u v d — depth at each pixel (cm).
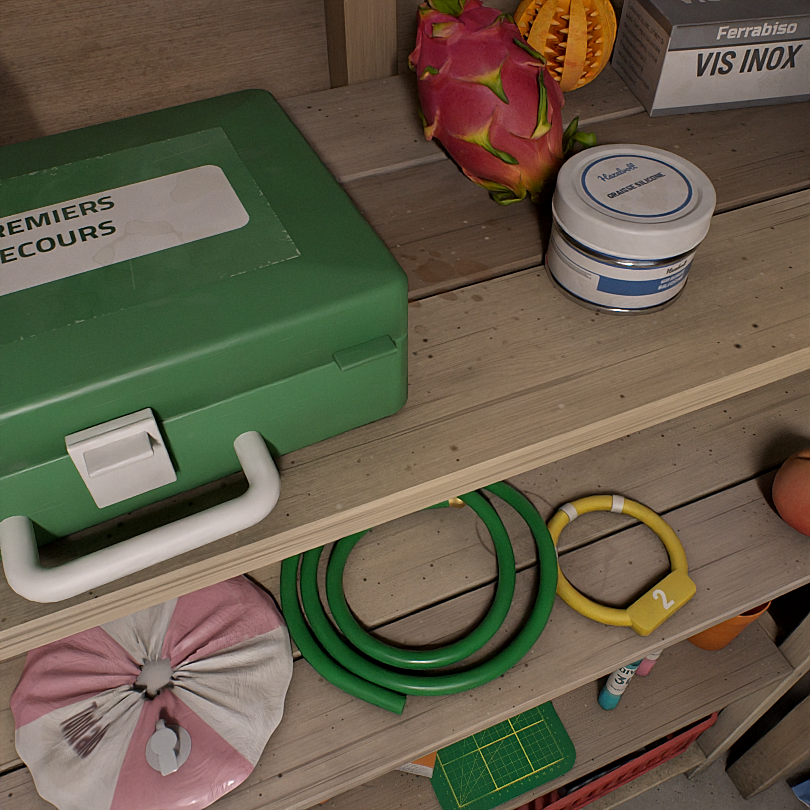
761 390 83.1
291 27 54.7
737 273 40.6
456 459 32.8
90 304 28.1
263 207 31.9
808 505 66.8
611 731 96.8
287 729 60.5
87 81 51.9
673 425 80.1
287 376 29.4
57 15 48.4
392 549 70.8
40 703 60.1
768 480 75.6
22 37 48.5
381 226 43.3
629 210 35.7
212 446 30.3
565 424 34.0
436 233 42.9
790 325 38.1
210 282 28.8
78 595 28.8
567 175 37.5
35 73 50.2
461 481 32.8
